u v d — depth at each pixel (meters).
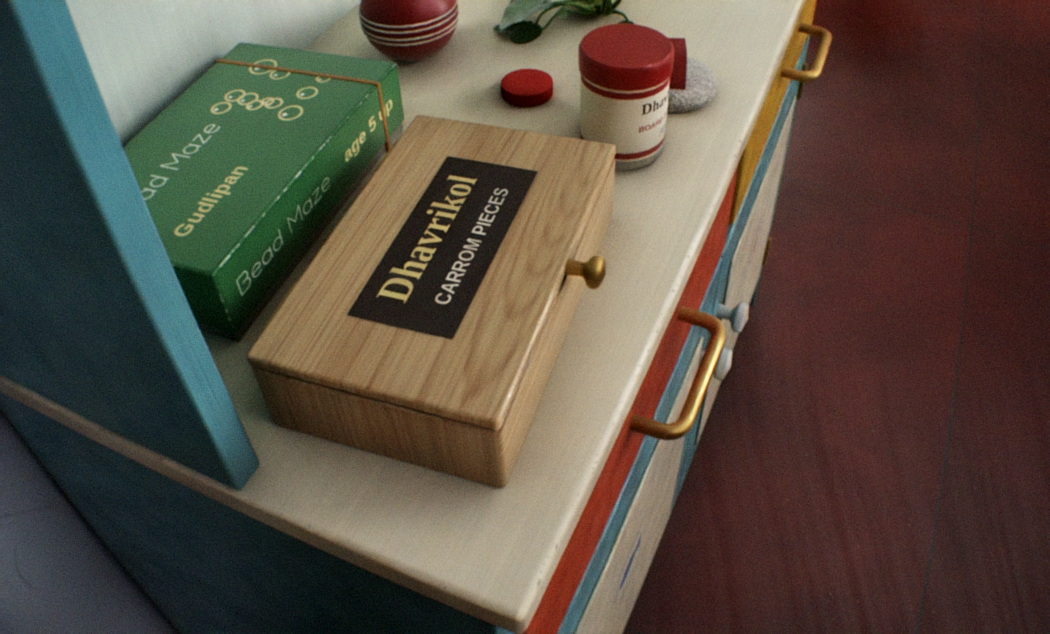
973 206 1.476
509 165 0.446
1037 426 1.140
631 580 0.788
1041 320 1.278
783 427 1.173
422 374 0.352
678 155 0.528
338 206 0.503
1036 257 1.377
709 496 1.105
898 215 1.467
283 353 0.364
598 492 0.475
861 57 1.842
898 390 1.203
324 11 0.656
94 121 0.244
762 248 1.135
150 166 0.465
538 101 0.569
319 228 0.489
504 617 0.333
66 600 0.589
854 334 1.282
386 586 0.374
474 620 0.356
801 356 1.258
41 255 0.299
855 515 1.069
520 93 0.566
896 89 1.748
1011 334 1.262
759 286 1.363
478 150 0.457
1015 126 1.646
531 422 0.392
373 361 0.358
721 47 0.617
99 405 0.383
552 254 0.398
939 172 1.547
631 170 0.519
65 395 0.397
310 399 0.370
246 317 0.435
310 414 0.380
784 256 1.408
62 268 0.298
